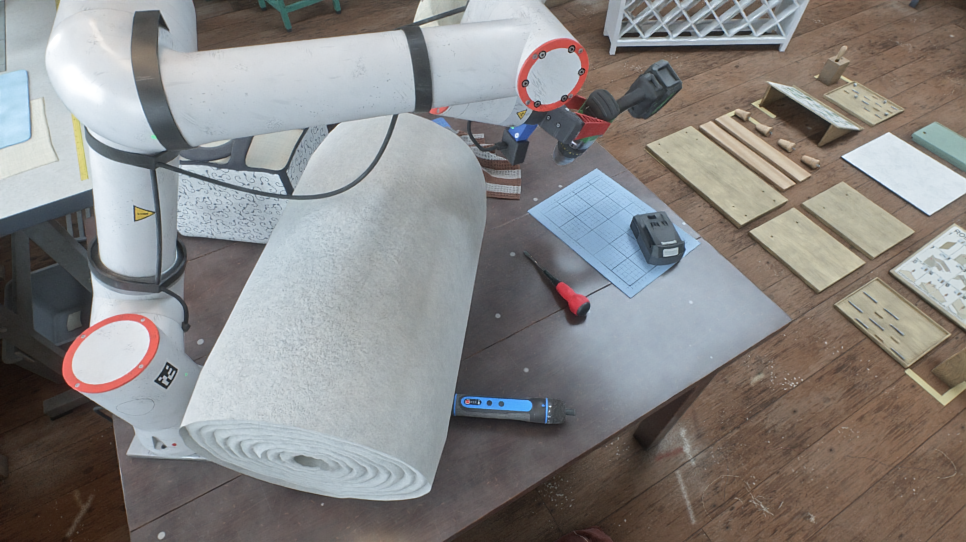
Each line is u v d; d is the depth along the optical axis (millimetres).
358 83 458
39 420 1589
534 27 503
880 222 2053
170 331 721
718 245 2007
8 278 1921
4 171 1125
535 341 922
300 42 454
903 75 2712
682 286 994
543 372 885
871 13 3114
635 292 983
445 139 804
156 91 409
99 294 713
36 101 1281
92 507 1437
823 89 2636
